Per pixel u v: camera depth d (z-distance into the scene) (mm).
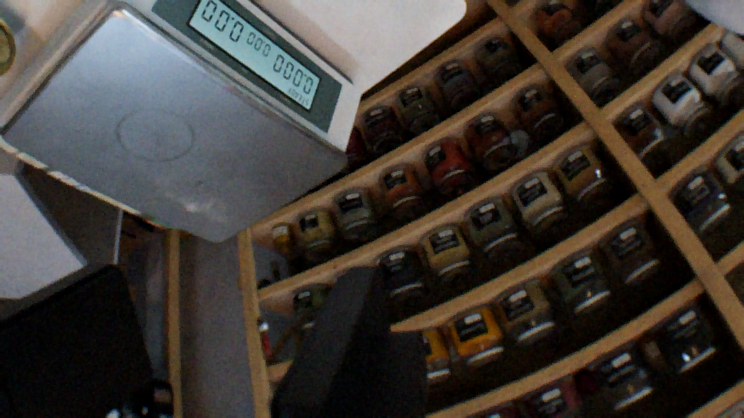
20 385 54
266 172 499
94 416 64
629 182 985
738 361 541
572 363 692
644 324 657
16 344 57
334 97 547
